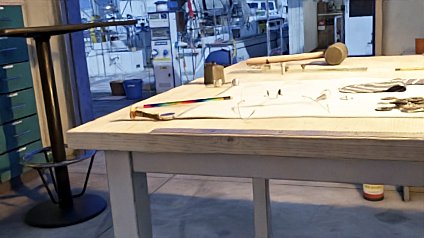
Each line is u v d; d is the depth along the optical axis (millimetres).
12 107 3125
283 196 2774
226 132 676
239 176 724
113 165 792
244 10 12015
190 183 3098
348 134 621
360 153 610
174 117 796
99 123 801
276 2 20038
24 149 3281
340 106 797
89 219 2640
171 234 2387
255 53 10848
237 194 2854
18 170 3230
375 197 2611
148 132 713
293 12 9076
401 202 2578
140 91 6572
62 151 2675
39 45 2532
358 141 608
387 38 2943
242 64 1566
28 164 2528
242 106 857
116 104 6263
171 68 6516
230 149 670
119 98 6694
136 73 9760
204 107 868
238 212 2595
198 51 9122
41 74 2570
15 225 2629
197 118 787
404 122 667
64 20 3643
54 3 3686
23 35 2331
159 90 6658
